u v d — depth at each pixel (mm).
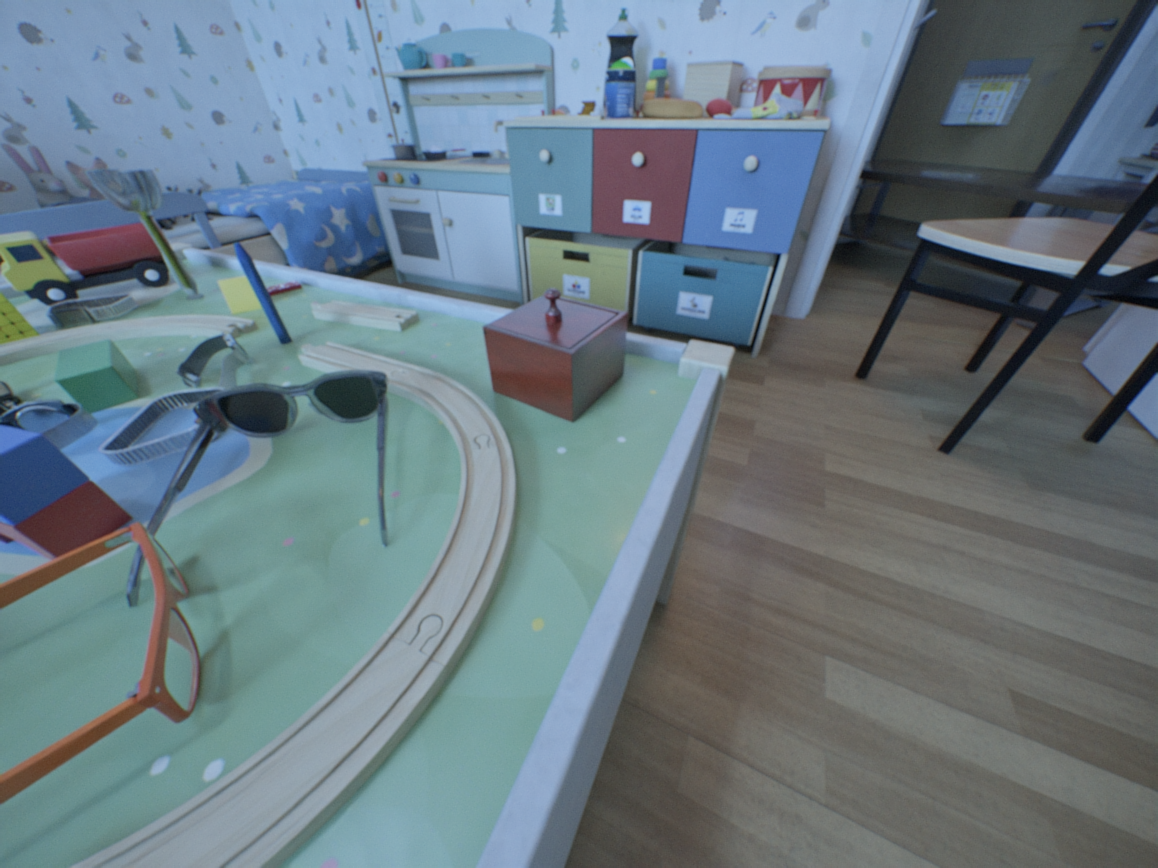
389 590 244
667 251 1660
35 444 237
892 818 492
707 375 401
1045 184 1543
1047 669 620
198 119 1973
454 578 237
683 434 329
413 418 379
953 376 1289
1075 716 572
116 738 187
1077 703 584
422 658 202
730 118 1090
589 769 254
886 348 1440
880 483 928
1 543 273
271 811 158
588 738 201
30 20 1492
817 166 1362
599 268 1456
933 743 549
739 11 1237
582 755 197
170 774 177
